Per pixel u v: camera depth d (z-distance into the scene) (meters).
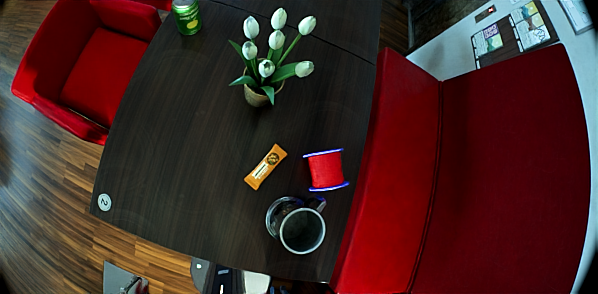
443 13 1.745
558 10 0.396
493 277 0.550
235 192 0.472
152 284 1.178
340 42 0.611
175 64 0.474
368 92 0.608
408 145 1.043
